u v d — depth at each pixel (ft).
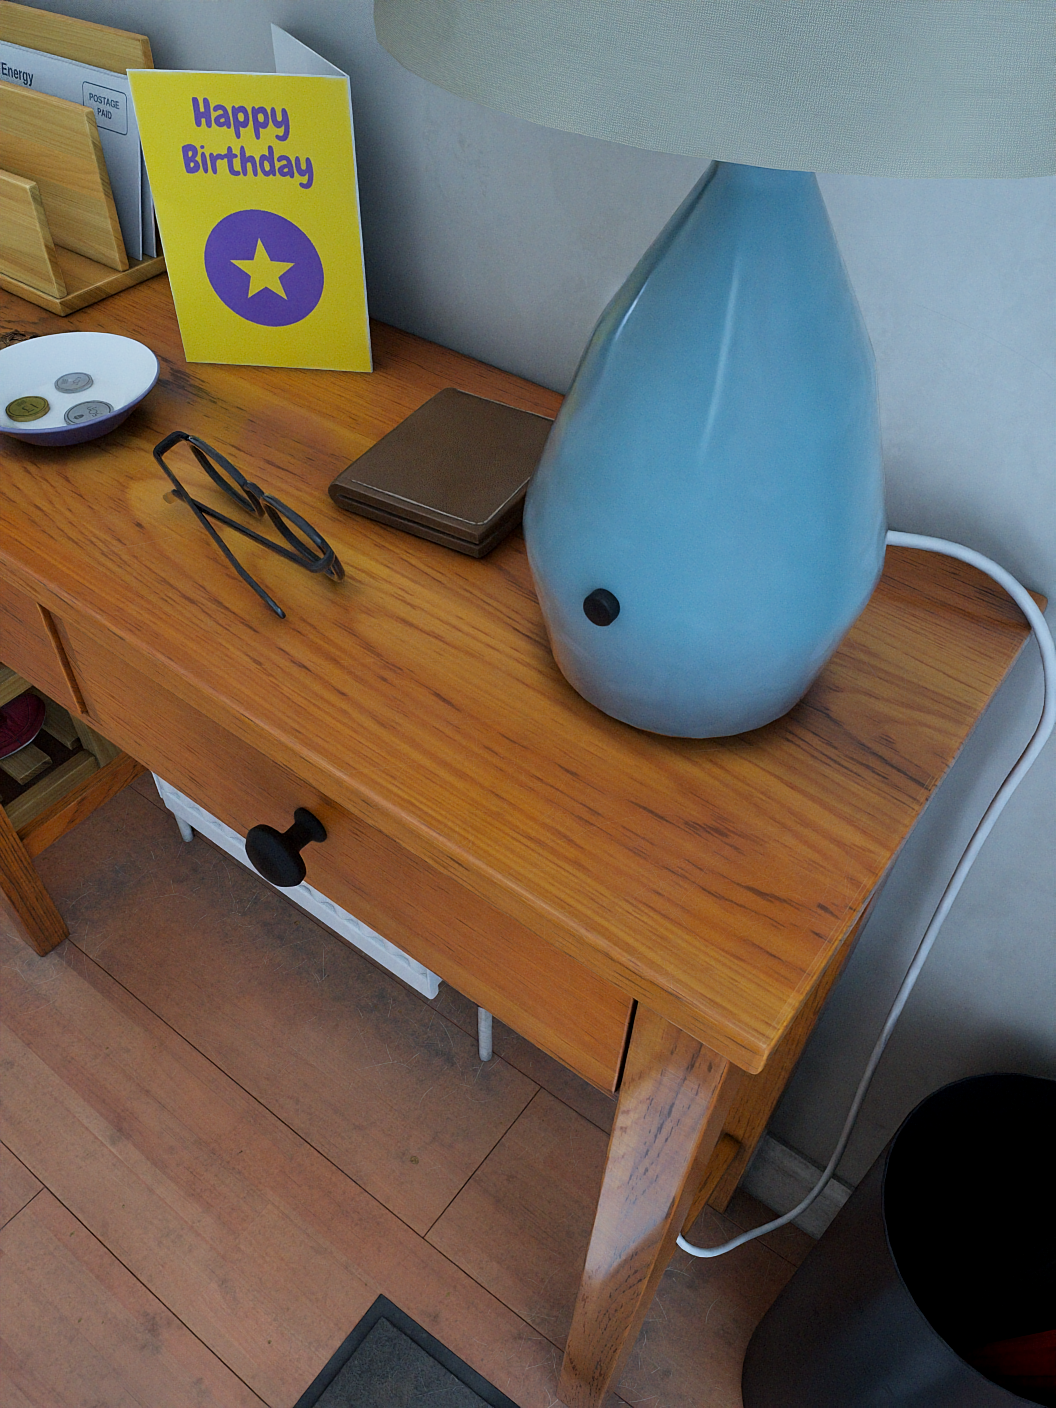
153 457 1.901
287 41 1.909
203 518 1.649
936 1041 2.579
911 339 1.617
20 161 2.302
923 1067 2.672
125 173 2.277
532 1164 3.650
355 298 2.011
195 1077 3.821
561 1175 3.627
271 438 1.951
